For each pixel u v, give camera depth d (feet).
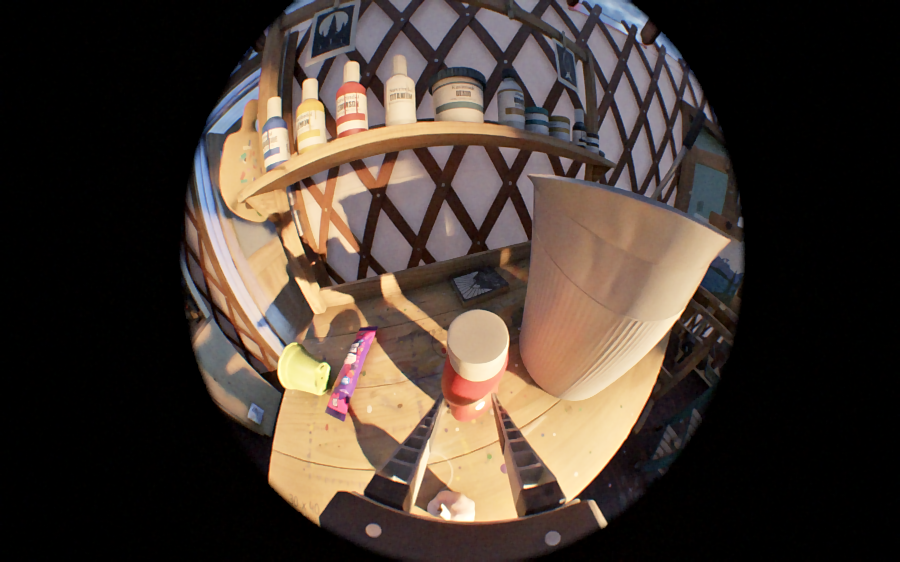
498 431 0.276
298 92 0.973
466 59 1.388
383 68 1.296
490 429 0.526
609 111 1.444
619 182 1.953
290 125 1.049
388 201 2.105
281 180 0.522
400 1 0.684
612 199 0.222
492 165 2.121
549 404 0.575
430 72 1.371
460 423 0.562
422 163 1.957
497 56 1.302
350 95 0.491
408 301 1.353
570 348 0.449
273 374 2.062
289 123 1.025
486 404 0.539
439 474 0.346
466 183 2.214
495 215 2.326
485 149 1.949
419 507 0.200
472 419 0.522
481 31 1.093
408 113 0.672
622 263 0.254
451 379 0.386
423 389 0.720
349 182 1.931
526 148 1.241
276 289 2.768
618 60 0.808
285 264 3.431
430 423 0.295
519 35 1.069
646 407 1.154
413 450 0.182
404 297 1.398
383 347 0.945
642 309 0.231
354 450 0.363
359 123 0.596
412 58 1.301
